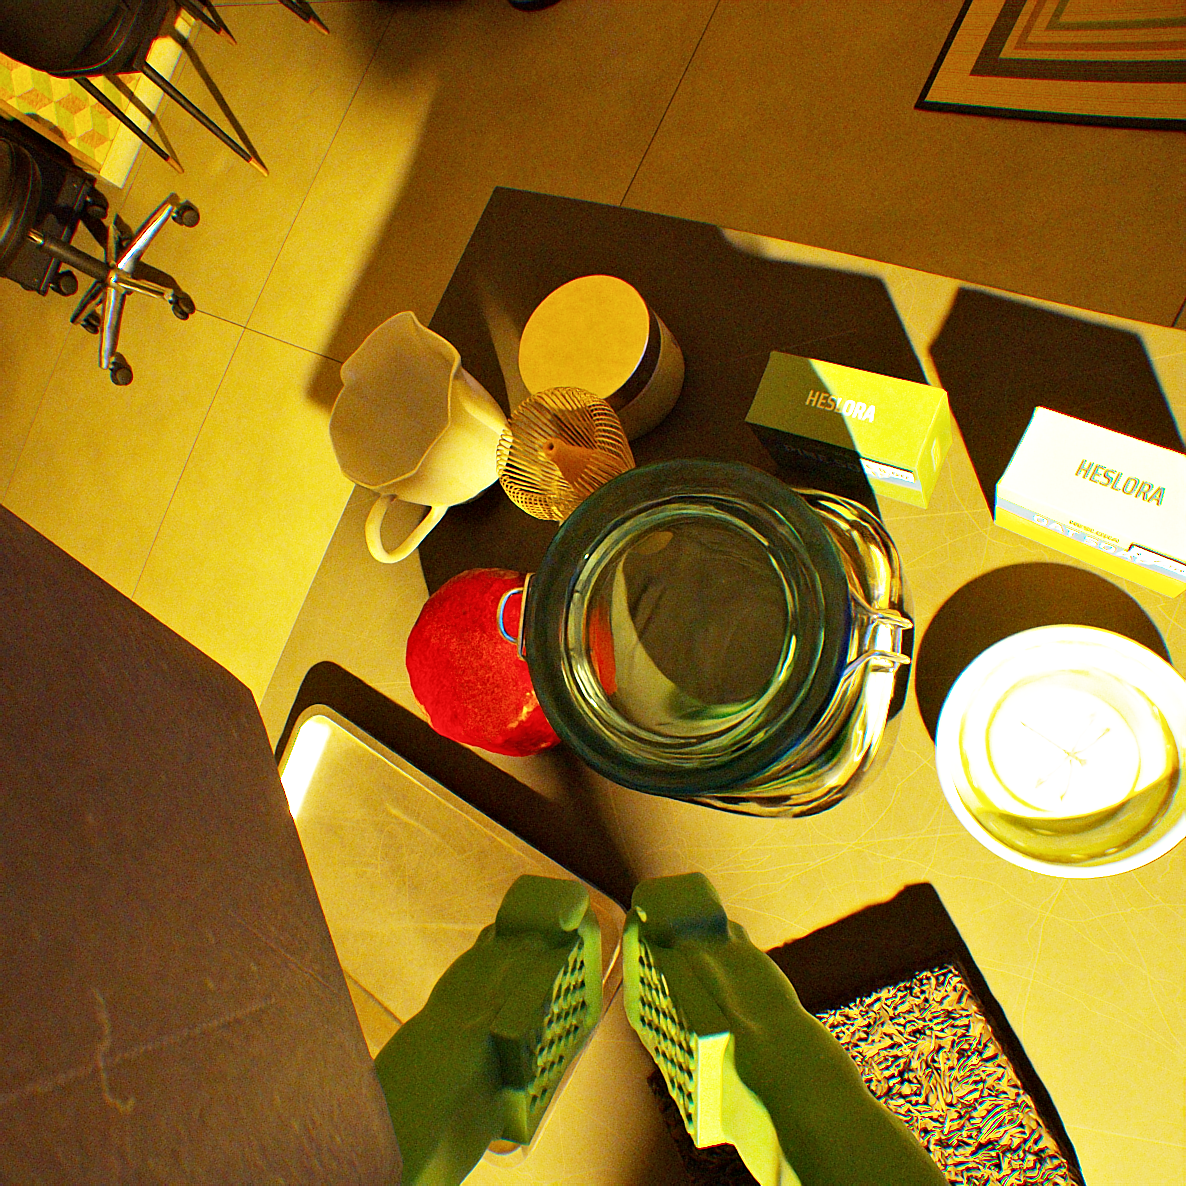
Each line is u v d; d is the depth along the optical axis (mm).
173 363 2044
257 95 2063
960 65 1133
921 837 327
